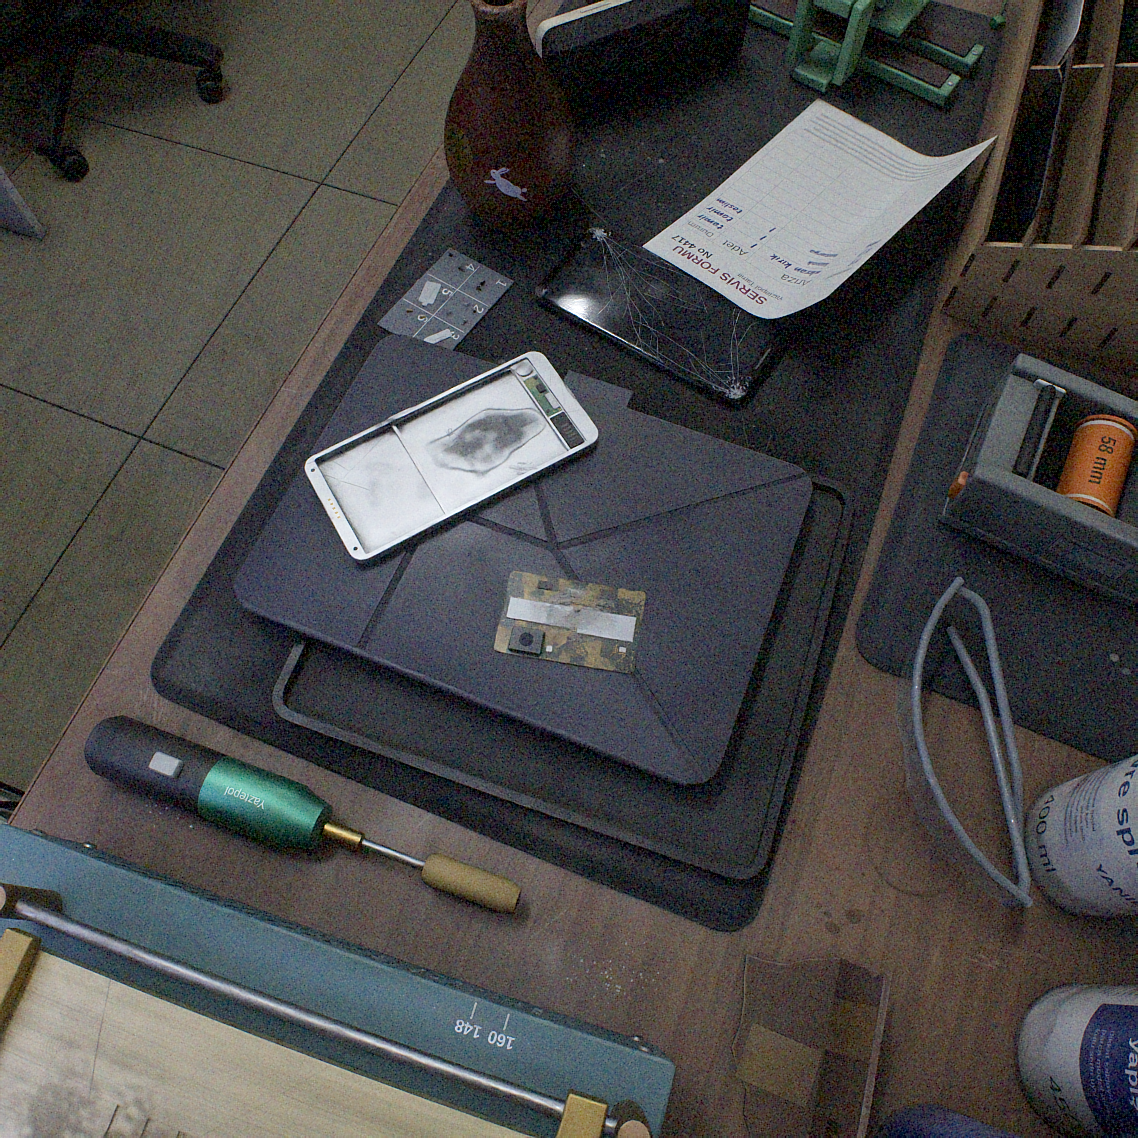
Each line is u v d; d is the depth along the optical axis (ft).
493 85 1.576
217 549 1.602
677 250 1.834
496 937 1.336
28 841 1.153
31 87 5.747
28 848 1.149
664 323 1.752
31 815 1.410
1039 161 1.660
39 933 1.106
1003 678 1.380
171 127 5.552
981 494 1.470
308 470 1.542
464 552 1.505
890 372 1.740
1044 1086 1.171
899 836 1.392
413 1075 1.042
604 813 1.391
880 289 1.825
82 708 1.483
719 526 1.522
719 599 1.468
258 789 1.333
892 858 1.378
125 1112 0.945
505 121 1.614
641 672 1.418
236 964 1.093
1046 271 1.622
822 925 1.339
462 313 1.794
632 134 2.013
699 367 1.707
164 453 4.554
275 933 1.108
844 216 1.895
